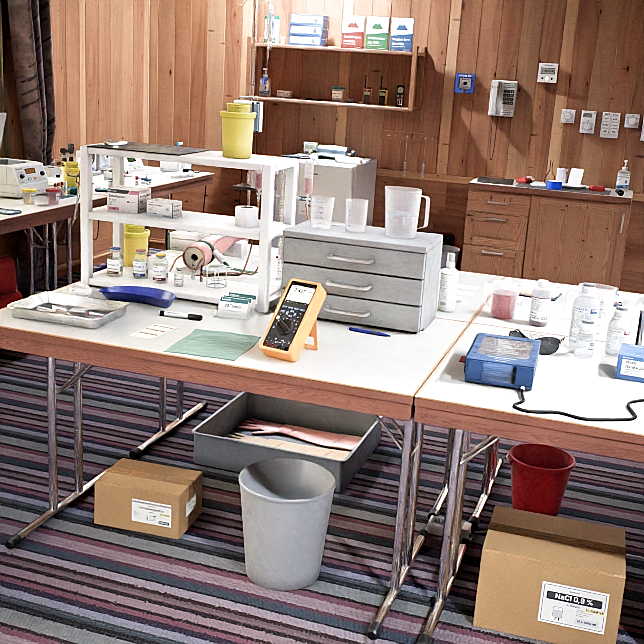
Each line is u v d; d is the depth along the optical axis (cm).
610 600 254.8
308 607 272.8
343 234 285.5
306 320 251.2
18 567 284.4
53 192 465.9
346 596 279.6
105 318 273.0
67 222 524.9
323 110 673.8
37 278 583.2
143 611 266.1
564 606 259.0
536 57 619.0
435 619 265.2
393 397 233.4
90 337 261.7
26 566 285.2
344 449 381.6
